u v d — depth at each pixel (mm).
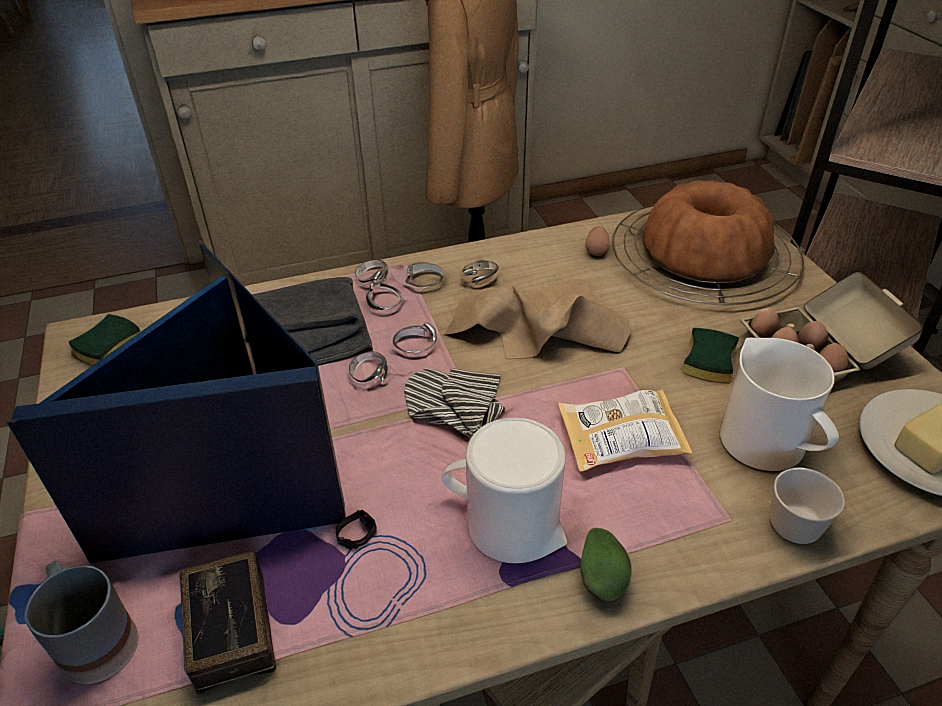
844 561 930
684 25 2767
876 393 1136
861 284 1228
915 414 1092
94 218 2974
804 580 928
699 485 1012
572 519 974
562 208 2986
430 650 848
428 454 1058
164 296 2597
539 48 2648
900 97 1590
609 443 1026
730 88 3000
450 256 1415
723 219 1284
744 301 1304
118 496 869
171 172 2505
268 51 1962
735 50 2899
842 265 1796
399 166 2316
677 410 1116
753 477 1022
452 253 1422
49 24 4633
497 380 1162
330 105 2154
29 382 2289
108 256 2773
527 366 1190
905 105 1562
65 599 834
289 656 845
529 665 838
